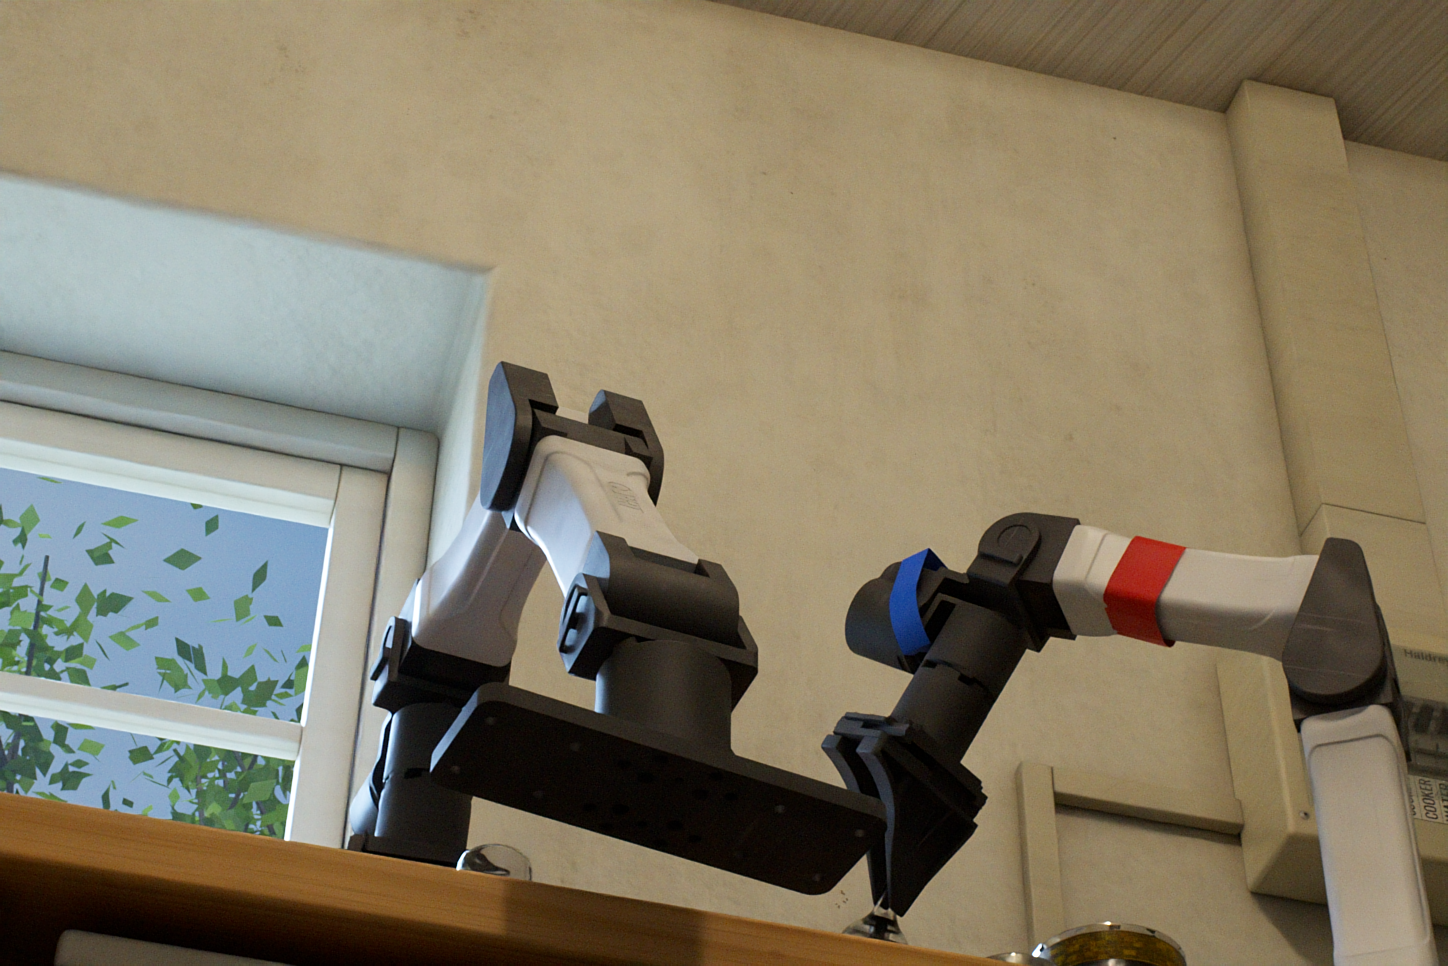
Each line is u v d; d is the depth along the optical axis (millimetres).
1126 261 2656
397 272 2445
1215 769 2251
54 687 2338
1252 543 2437
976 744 2208
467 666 1745
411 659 1732
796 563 2292
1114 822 2188
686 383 2403
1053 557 1880
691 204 2561
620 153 2586
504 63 2633
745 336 2460
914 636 1894
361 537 2518
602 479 1457
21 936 1260
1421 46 2778
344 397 2566
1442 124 2852
